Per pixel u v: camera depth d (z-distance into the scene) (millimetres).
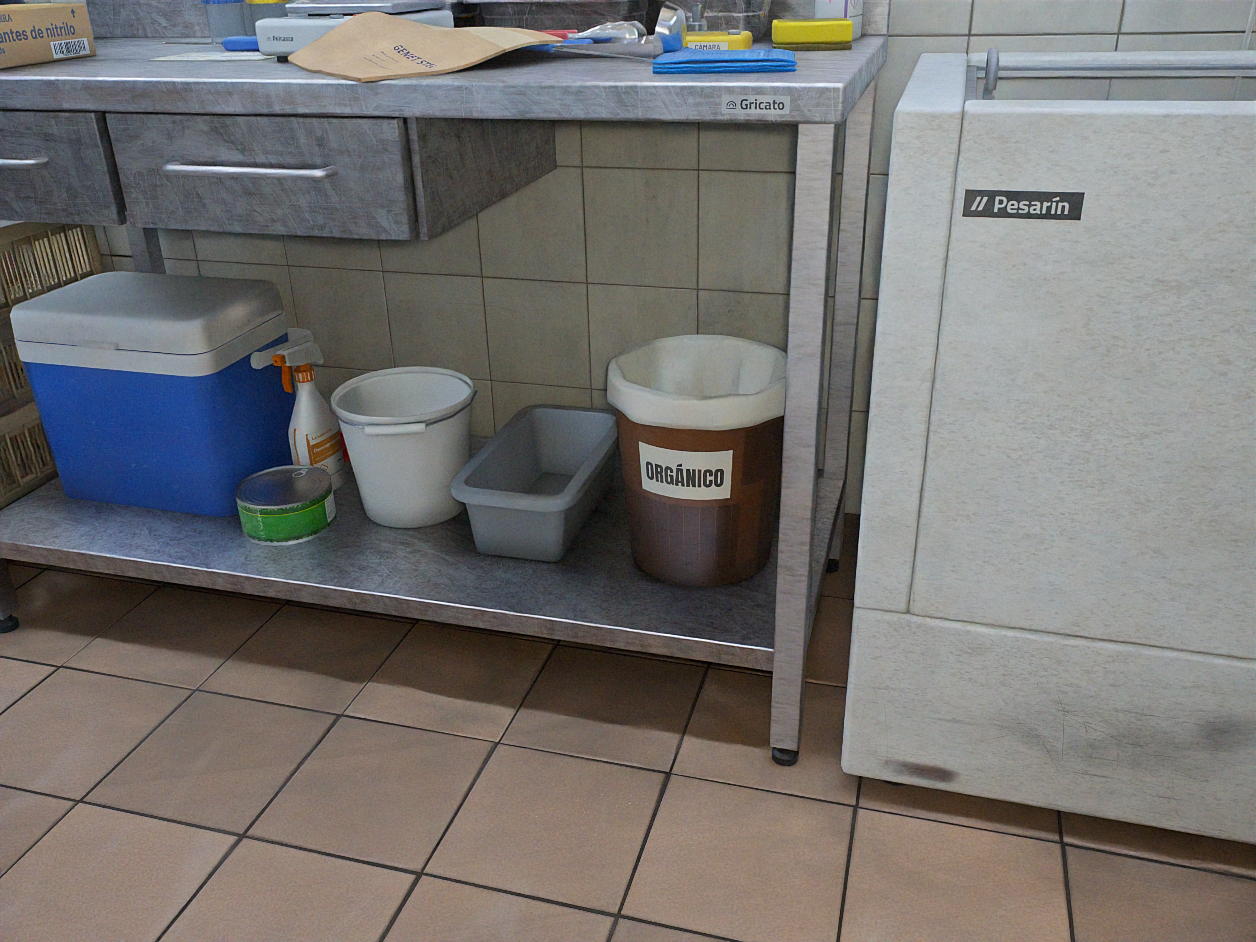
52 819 1458
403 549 1702
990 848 1368
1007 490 1200
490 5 1594
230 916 1302
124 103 1325
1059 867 1338
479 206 1475
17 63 1453
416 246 2009
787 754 1510
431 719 1623
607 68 1278
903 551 1267
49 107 1357
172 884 1350
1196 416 1110
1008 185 1066
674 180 1822
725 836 1396
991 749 1350
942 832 1394
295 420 1816
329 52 1343
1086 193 1050
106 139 1398
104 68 1421
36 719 1651
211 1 1693
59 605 1941
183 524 1796
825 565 1657
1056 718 1306
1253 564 1159
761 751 1540
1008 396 1155
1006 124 1043
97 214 1436
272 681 1720
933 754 1378
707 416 1428
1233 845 1364
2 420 1975
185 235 2141
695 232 1850
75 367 1753
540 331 2013
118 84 1316
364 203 1320
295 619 1880
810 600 1541
